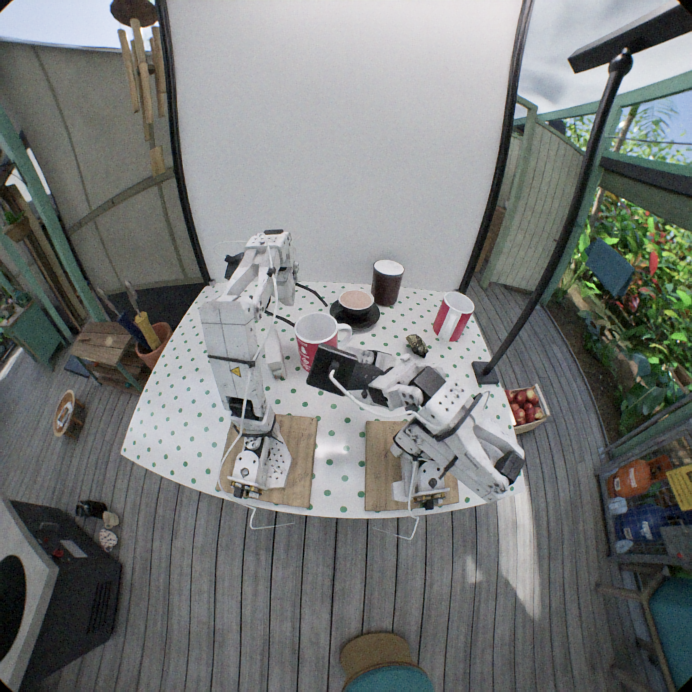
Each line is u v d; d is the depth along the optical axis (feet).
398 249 1.946
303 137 1.215
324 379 0.754
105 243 2.799
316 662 0.965
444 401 0.661
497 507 2.844
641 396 3.106
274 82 0.799
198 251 1.888
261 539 2.582
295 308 1.978
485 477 0.568
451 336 1.741
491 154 1.129
